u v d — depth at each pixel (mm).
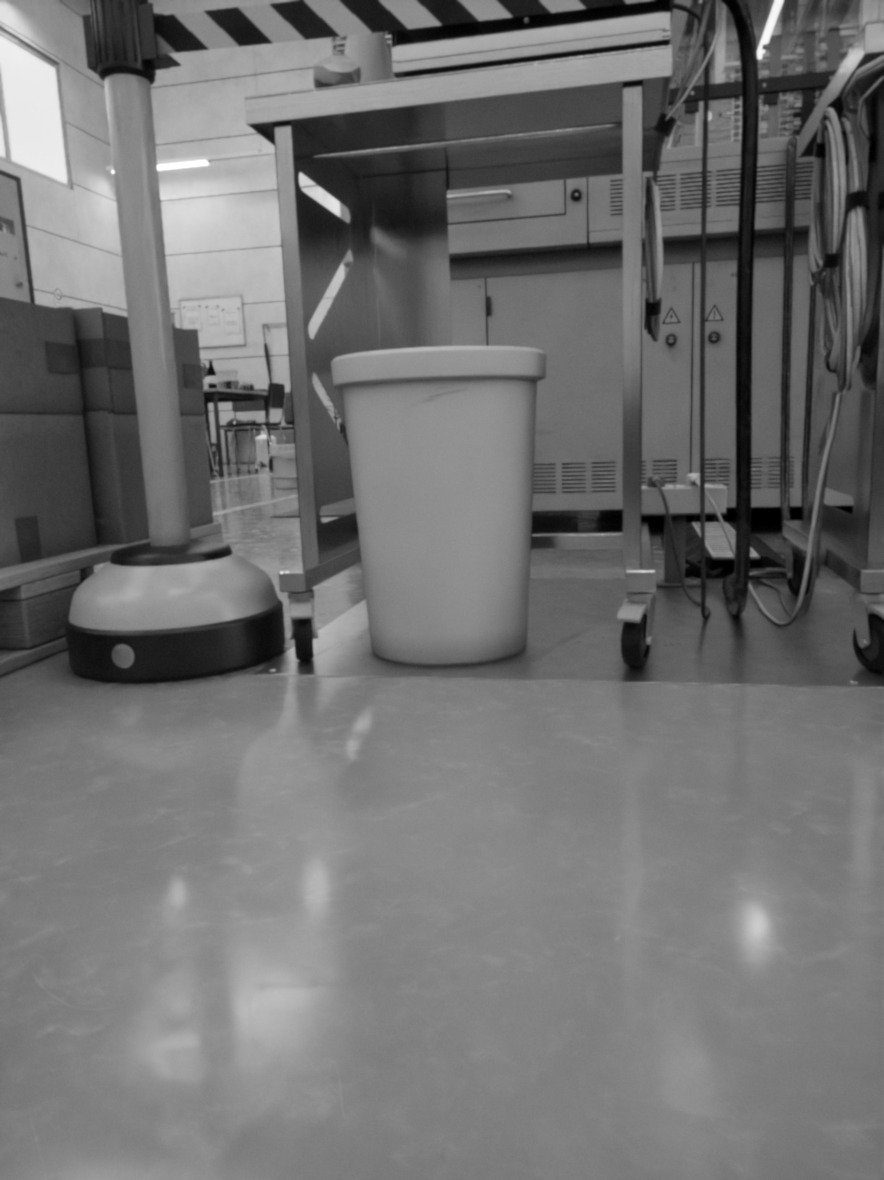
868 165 1136
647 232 1155
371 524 1225
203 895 638
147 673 1196
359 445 1210
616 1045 469
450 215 2420
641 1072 449
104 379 1539
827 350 1239
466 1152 403
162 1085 452
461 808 769
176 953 568
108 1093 448
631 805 762
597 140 1406
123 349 1582
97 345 1529
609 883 634
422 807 774
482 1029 485
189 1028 495
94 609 1213
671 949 552
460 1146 407
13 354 1362
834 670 1138
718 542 2034
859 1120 413
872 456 1123
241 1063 466
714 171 2270
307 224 1312
